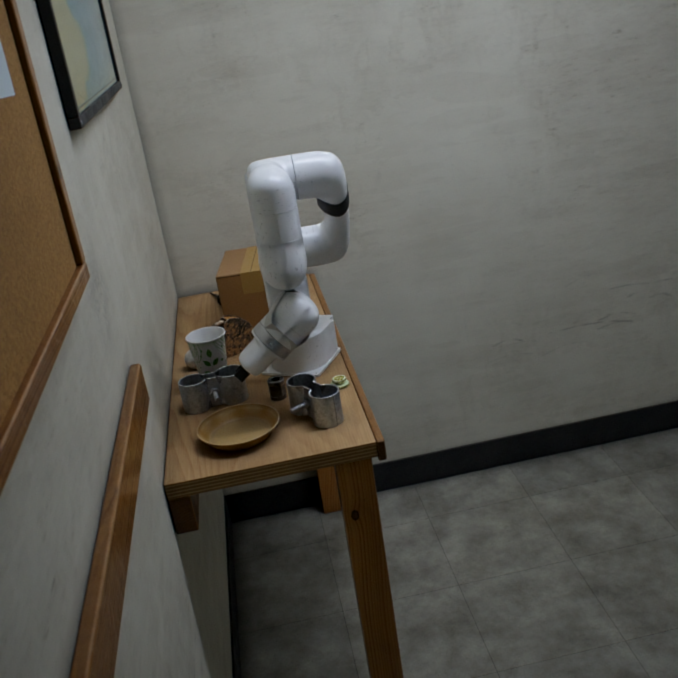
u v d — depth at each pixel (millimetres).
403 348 2396
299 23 2025
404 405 2466
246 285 1857
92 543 834
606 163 2286
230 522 2461
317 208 2203
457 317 2387
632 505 2318
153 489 1260
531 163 2252
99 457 940
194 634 1385
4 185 721
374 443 1386
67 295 859
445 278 2336
